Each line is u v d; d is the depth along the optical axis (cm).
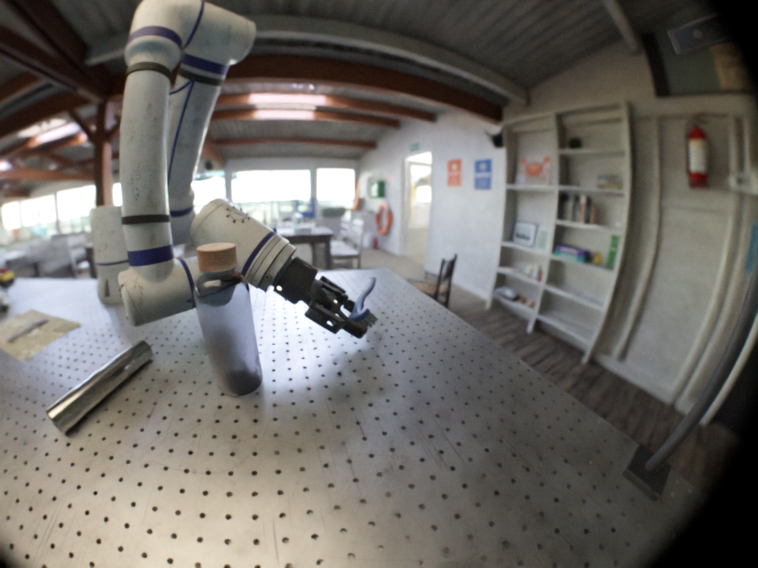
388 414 25.0
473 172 261.9
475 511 10.6
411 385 29.9
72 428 13.5
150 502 10.0
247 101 253.2
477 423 21.1
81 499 6.5
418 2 93.9
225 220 34.3
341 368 34.6
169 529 8.2
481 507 10.7
